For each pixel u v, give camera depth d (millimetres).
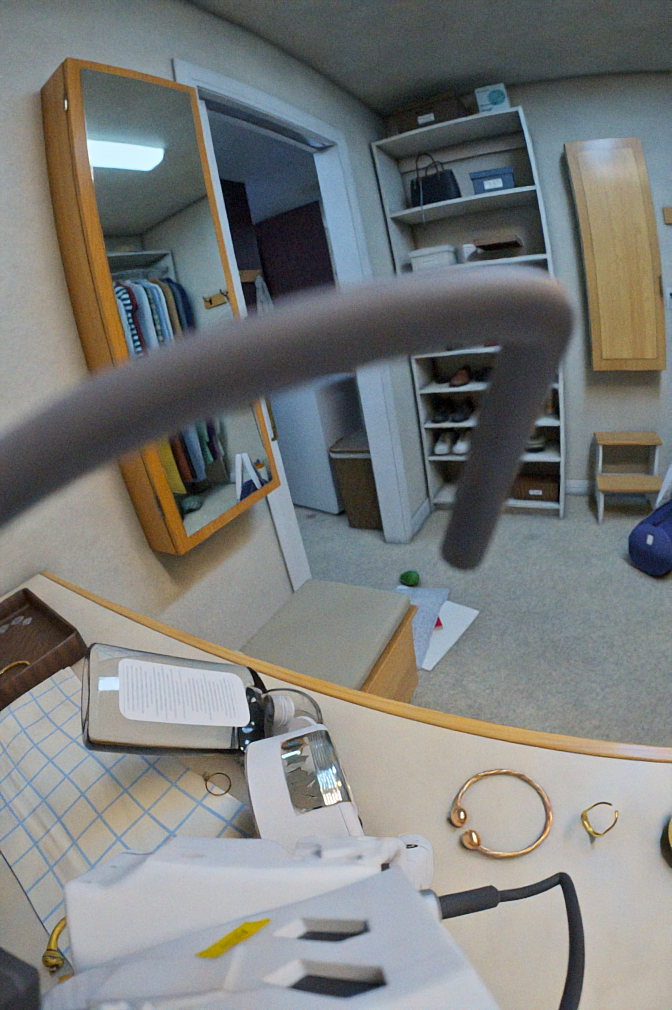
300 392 2559
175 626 1003
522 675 1324
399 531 2295
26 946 132
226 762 295
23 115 512
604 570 1715
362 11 951
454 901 68
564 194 1746
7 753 297
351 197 1654
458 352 2112
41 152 578
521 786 233
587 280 1776
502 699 1254
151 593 941
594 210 1596
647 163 1444
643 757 220
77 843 220
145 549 927
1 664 432
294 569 1416
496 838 204
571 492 2431
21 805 246
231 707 273
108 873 58
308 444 2711
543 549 1983
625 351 1825
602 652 1308
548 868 175
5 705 351
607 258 1674
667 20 726
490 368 2274
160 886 51
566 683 1238
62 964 125
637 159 1365
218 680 285
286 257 3906
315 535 2609
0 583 630
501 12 930
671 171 1397
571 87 1419
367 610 1134
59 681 397
